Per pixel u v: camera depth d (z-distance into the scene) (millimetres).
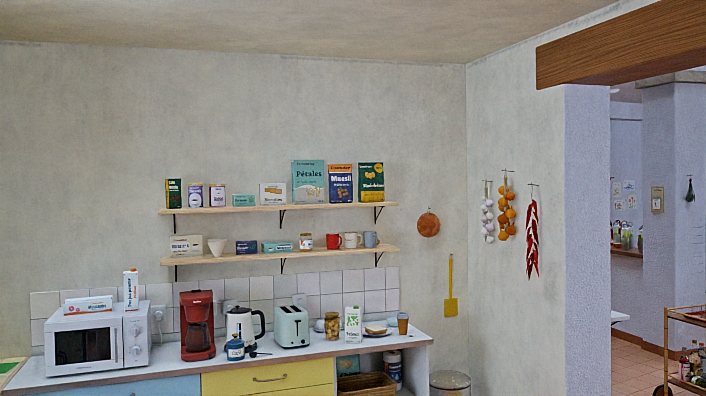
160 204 3161
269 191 3214
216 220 3259
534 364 3098
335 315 3143
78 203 3029
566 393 2856
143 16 2532
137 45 3069
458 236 3759
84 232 3042
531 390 3131
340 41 3064
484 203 3438
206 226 3243
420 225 3625
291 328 2995
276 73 3349
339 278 3492
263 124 3332
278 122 3359
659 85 5410
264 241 3350
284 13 2526
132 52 3096
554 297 2915
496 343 3469
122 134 3090
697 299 5381
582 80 2708
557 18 2690
